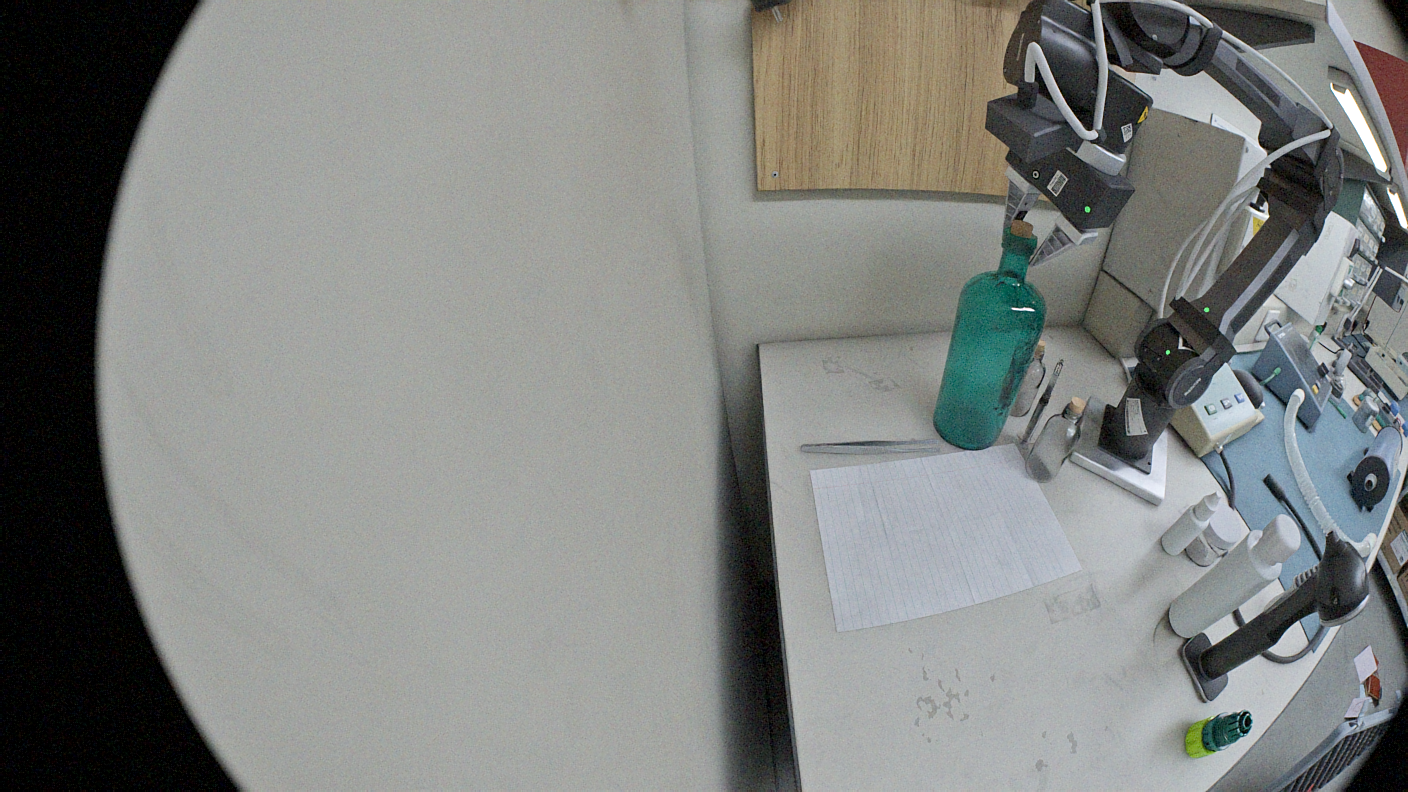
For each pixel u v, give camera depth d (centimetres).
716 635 32.1
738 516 71.0
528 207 9.3
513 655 6.4
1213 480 34.9
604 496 13.7
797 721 22.8
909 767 19.3
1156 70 16.6
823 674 25.7
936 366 55.0
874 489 39.5
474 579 6.0
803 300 56.5
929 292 57.6
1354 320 65.4
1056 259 55.7
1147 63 16.6
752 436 71.6
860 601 30.4
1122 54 16.6
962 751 19.7
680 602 22.1
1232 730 10.5
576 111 11.8
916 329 61.4
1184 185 36.2
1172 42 14.2
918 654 26.5
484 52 6.0
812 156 43.3
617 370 16.7
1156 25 14.0
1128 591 27.3
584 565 11.1
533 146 9.2
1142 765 14.2
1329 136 10.5
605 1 12.5
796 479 40.9
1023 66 19.6
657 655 16.0
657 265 25.0
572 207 12.3
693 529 29.5
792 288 55.3
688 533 27.5
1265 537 15.7
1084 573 29.8
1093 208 23.5
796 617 29.6
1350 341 64.1
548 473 9.9
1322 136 11.1
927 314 59.9
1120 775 14.4
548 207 10.5
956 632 27.6
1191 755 12.6
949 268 55.5
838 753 20.7
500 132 7.5
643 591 16.1
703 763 18.2
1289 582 20.3
